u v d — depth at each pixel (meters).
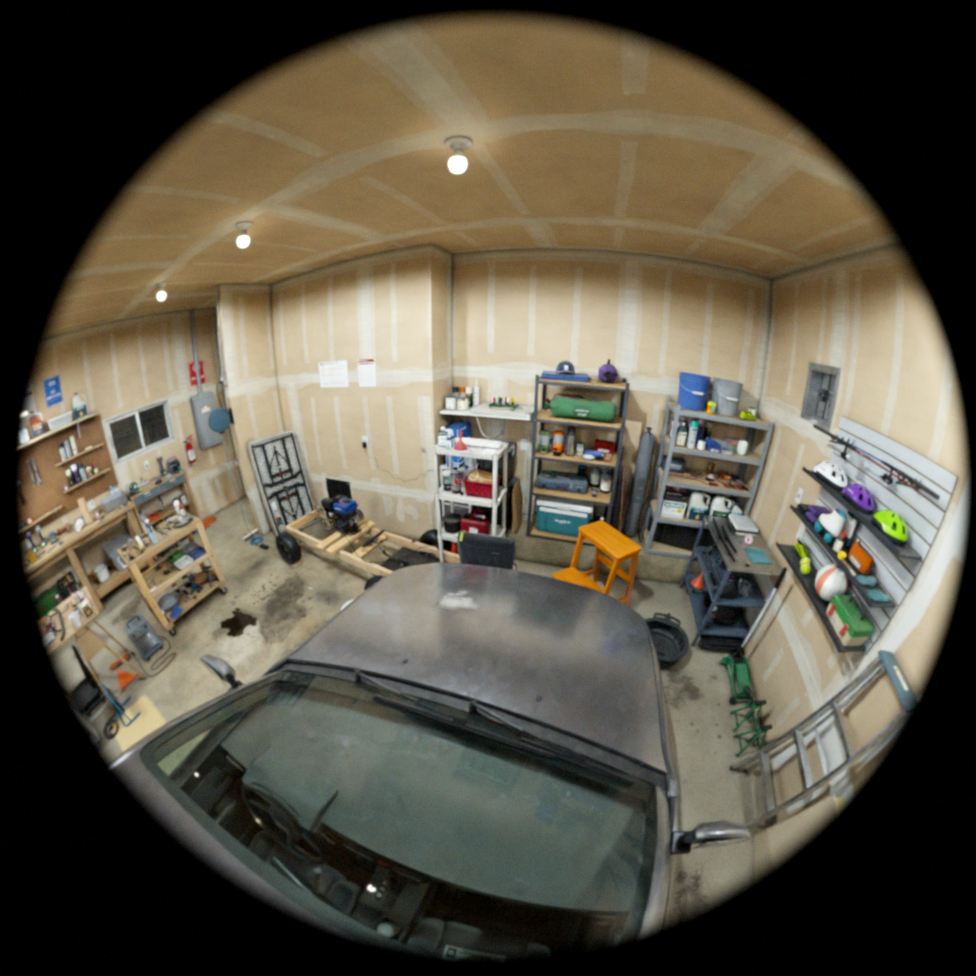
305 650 1.274
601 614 1.671
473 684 1.168
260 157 0.730
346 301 2.905
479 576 1.996
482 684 1.171
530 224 1.994
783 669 1.537
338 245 2.203
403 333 2.885
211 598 2.567
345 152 0.889
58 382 1.496
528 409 3.135
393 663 1.243
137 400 2.647
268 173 0.875
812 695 1.150
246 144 0.607
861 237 0.724
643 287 2.511
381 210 1.622
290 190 1.101
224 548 3.350
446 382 3.281
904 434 0.807
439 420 3.265
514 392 3.267
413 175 1.209
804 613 1.500
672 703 1.857
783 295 1.907
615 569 2.433
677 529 2.980
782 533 1.985
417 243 2.435
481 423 3.500
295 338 3.247
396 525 3.817
